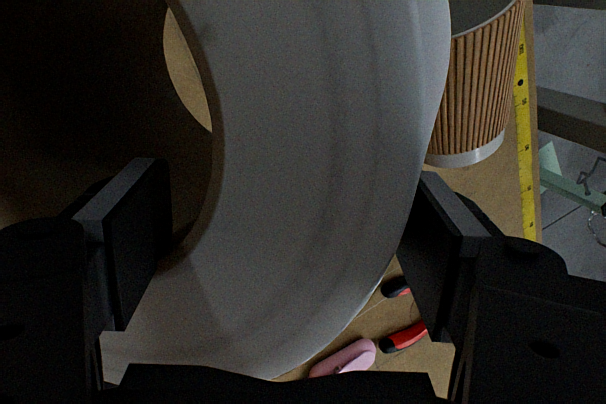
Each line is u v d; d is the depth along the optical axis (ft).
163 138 0.592
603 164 6.421
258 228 0.296
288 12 0.236
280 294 0.312
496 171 1.485
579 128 1.853
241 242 0.305
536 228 1.693
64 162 0.463
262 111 0.262
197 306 0.342
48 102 0.466
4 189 0.403
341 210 0.273
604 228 7.110
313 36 0.237
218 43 0.254
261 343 0.338
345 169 0.261
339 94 0.245
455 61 0.876
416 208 0.325
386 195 0.261
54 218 0.237
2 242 0.212
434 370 1.829
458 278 0.256
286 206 0.283
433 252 0.284
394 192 0.259
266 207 0.288
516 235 1.665
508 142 1.450
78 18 0.478
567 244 6.910
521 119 1.428
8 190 0.405
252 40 0.248
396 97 0.238
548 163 5.934
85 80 0.511
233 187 0.289
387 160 0.252
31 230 0.213
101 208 0.259
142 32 0.587
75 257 0.203
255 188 0.284
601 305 0.220
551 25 5.024
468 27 1.108
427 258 0.296
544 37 5.058
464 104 0.957
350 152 0.256
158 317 0.361
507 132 1.430
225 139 0.277
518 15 0.870
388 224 0.269
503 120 1.055
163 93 0.633
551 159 5.924
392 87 0.236
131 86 0.579
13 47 0.422
